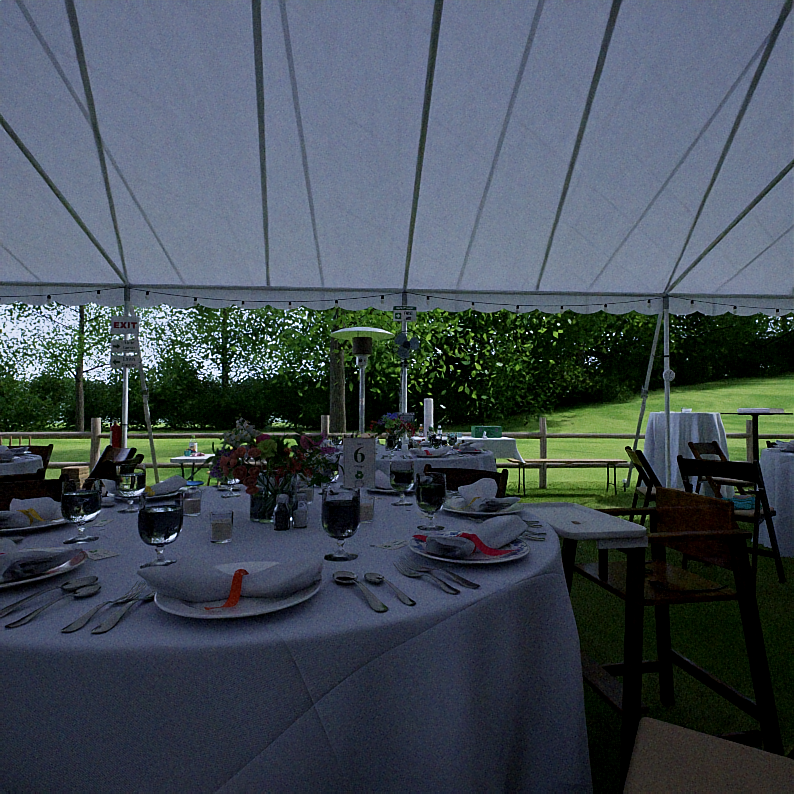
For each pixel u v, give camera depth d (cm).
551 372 3431.9
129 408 2990.4
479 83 348.7
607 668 179.4
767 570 345.3
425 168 418.0
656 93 357.3
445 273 552.7
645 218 476.3
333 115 368.7
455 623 77.9
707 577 329.6
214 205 450.4
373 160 407.9
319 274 550.2
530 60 333.7
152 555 105.4
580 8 304.8
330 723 68.1
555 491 687.6
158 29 312.6
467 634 79.0
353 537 120.8
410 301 579.1
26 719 64.4
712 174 429.9
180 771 64.3
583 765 99.3
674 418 618.3
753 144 401.4
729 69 343.7
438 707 72.3
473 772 74.6
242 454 126.3
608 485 678.9
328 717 68.1
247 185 428.8
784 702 187.7
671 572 166.2
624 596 146.0
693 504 163.0
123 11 303.5
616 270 552.4
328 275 552.3
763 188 444.0
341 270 544.1
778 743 142.3
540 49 327.1
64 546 112.4
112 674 64.2
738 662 215.4
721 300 600.5
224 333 3319.1
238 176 419.6
